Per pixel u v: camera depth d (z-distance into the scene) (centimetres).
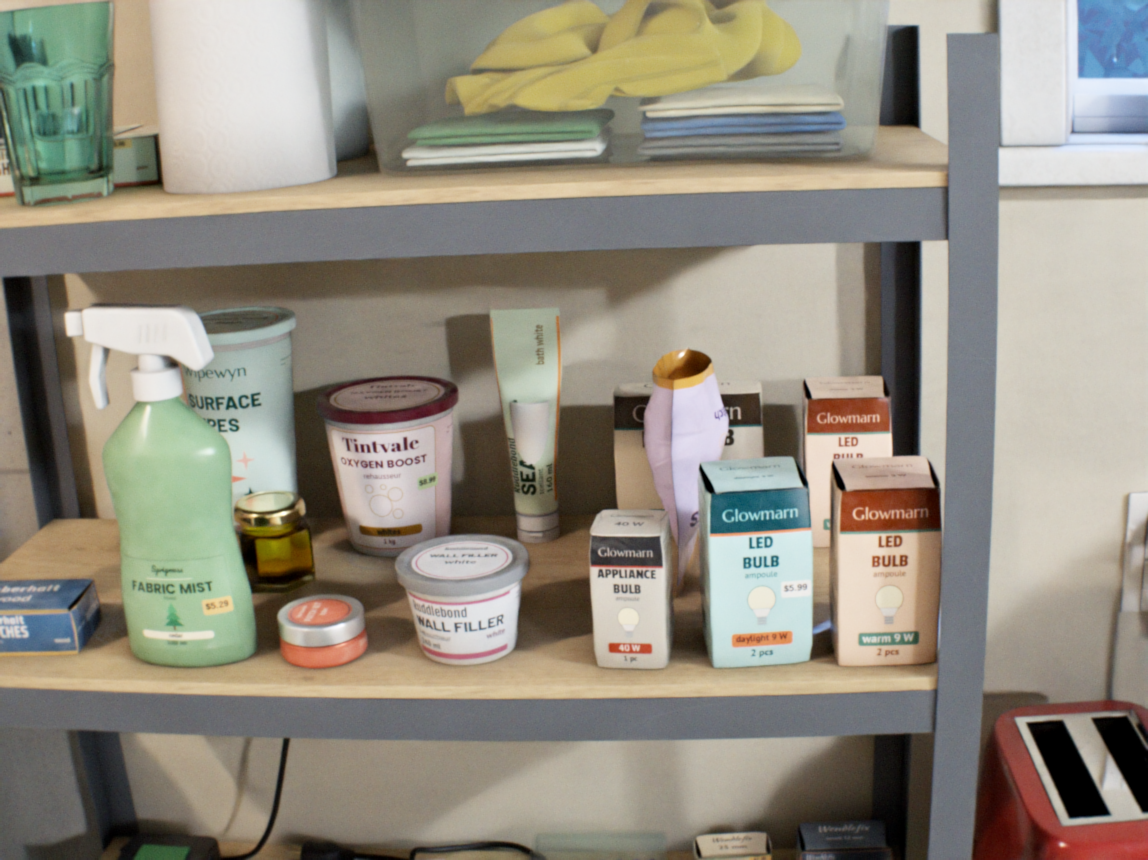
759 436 112.4
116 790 131.9
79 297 121.4
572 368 120.3
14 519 127.0
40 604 96.6
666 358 107.7
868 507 87.8
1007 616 123.6
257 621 101.6
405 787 131.7
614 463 122.2
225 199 83.6
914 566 88.6
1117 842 94.3
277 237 83.9
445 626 92.4
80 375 123.2
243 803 133.4
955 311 82.2
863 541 88.4
